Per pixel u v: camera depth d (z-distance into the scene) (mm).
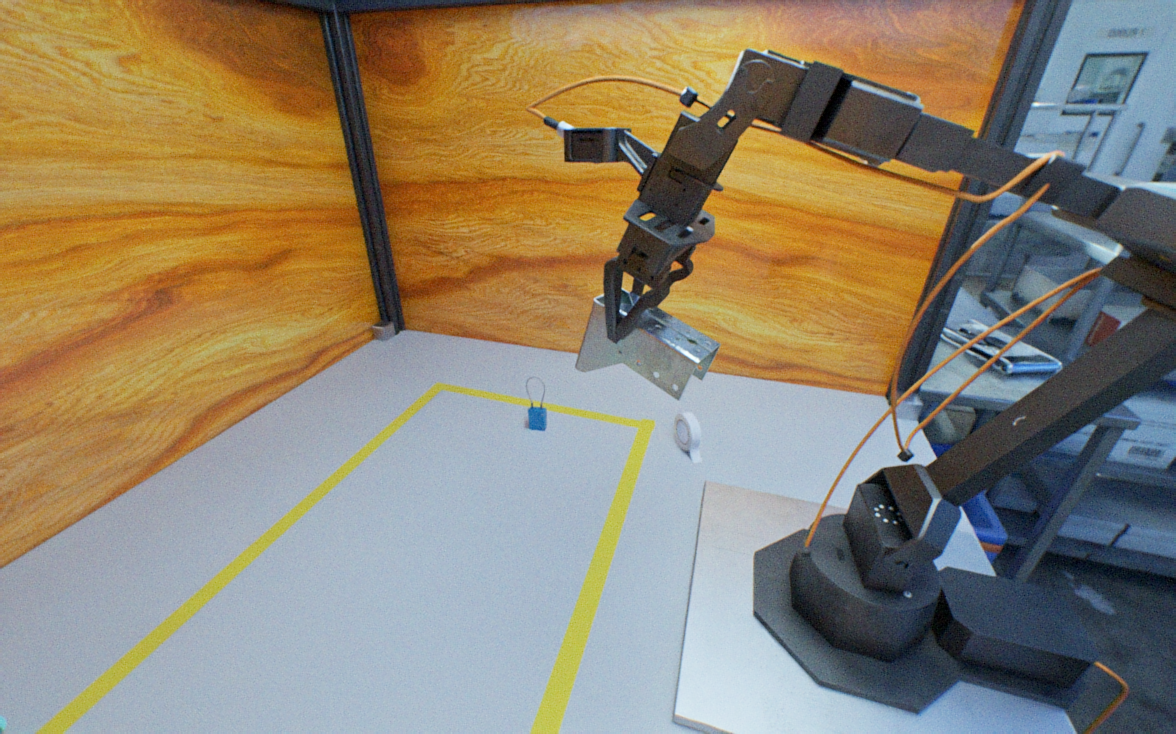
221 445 837
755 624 533
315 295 1022
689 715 454
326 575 605
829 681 471
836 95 323
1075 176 307
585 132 385
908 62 734
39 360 621
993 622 476
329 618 554
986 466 415
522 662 510
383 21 937
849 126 306
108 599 576
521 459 803
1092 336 1395
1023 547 1244
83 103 624
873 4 717
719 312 997
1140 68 3713
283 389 981
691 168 367
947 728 444
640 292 471
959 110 742
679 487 743
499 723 460
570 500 719
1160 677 1400
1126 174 4008
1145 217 301
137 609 565
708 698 467
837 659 490
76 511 682
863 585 479
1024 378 1156
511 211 1033
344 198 1058
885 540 453
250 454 815
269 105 863
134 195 691
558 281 1074
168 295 753
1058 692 462
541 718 463
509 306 1142
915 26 714
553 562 622
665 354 418
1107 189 311
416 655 517
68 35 601
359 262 1129
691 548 641
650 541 651
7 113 562
